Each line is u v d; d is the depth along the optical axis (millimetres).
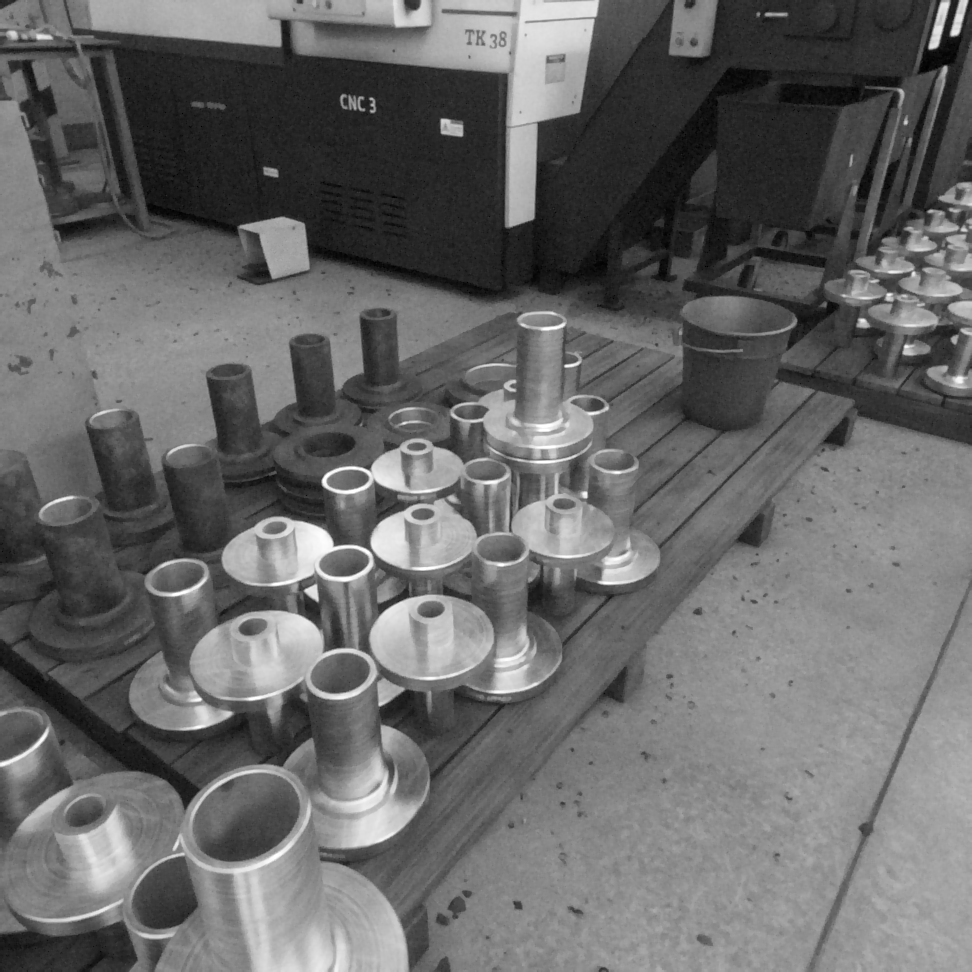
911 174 3822
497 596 1279
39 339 1692
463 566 1362
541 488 1619
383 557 1349
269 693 1092
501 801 1166
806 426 2147
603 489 1508
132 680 1318
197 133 3846
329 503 1441
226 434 1863
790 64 2505
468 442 1675
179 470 1480
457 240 3202
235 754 1230
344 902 755
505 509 1500
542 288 3383
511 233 3111
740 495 1857
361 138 3278
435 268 3327
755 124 2597
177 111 3865
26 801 958
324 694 1019
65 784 1002
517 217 3106
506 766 1213
